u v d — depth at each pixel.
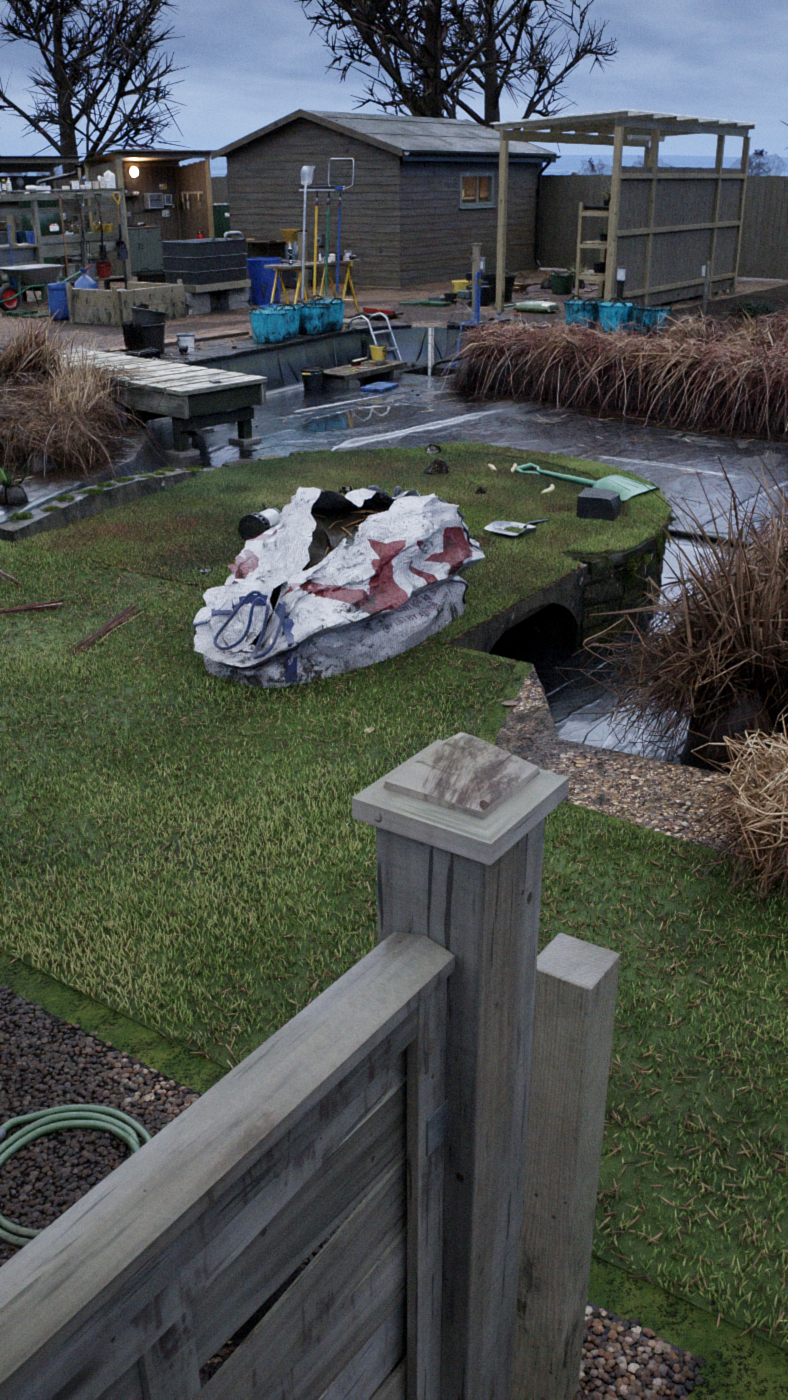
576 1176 1.606
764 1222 2.200
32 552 6.116
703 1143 2.379
